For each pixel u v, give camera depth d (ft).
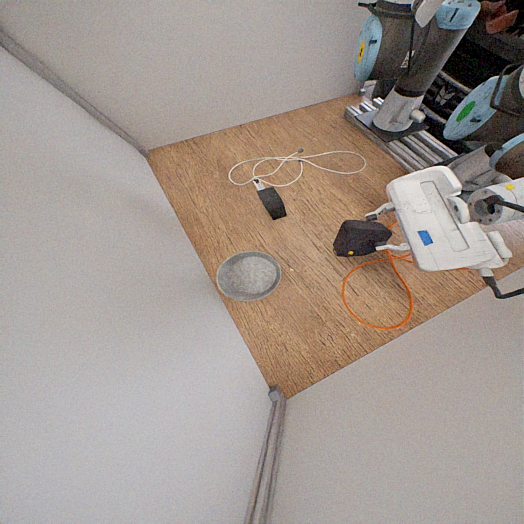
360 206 1.332
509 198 0.494
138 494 0.326
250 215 1.289
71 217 0.559
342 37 1.327
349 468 0.491
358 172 1.451
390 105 1.310
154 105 1.238
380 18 0.844
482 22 2.111
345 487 0.454
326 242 1.221
